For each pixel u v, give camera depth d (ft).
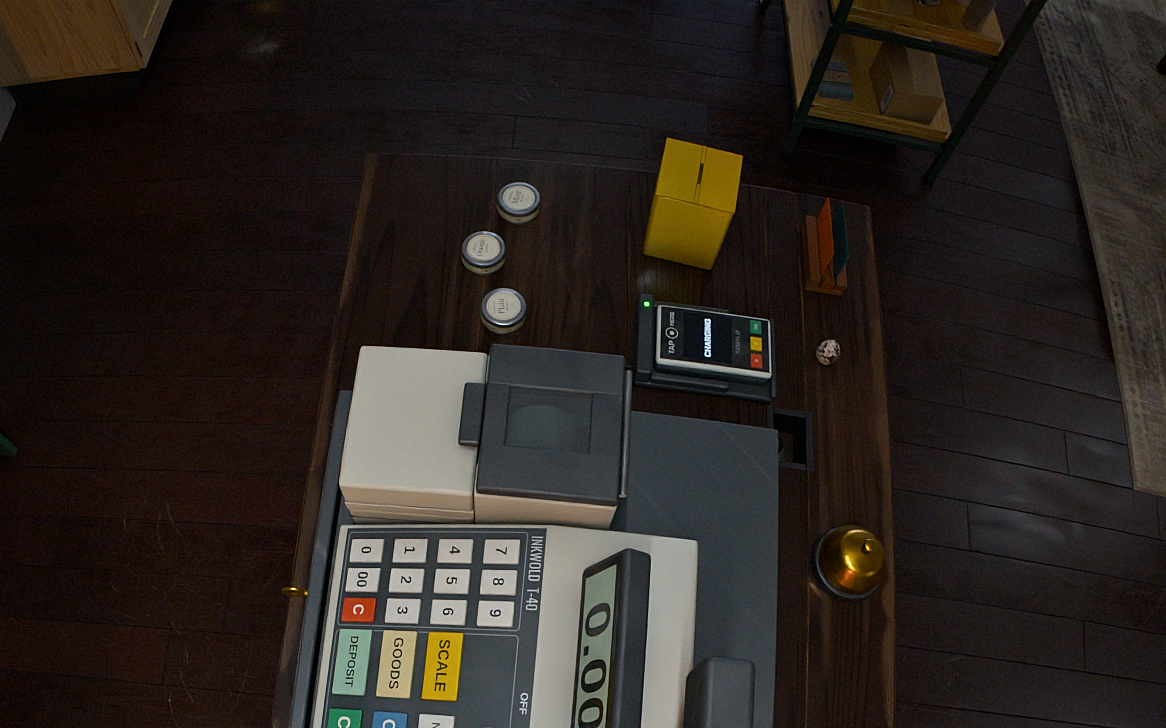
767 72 6.512
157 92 6.745
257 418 6.164
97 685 5.921
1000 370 5.997
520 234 2.974
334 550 2.435
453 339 2.917
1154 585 5.695
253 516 6.050
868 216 2.941
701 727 1.592
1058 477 5.850
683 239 2.791
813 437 2.811
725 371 2.743
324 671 2.310
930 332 6.064
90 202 6.575
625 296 2.917
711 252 2.815
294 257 6.368
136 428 6.204
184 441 6.166
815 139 6.379
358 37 6.734
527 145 6.451
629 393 2.114
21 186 6.659
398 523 2.363
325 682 2.304
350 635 2.294
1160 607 5.666
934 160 6.053
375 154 3.061
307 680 2.387
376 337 2.931
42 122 6.775
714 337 2.748
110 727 5.873
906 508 5.859
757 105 6.453
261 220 6.442
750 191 2.973
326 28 6.773
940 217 6.226
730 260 2.927
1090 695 5.598
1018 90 6.440
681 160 2.620
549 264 2.949
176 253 6.434
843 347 2.858
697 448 2.435
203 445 6.153
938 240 6.192
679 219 2.695
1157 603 5.671
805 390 2.843
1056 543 5.775
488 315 2.850
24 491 6.177
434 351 2.177
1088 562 5.743
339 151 6.520
